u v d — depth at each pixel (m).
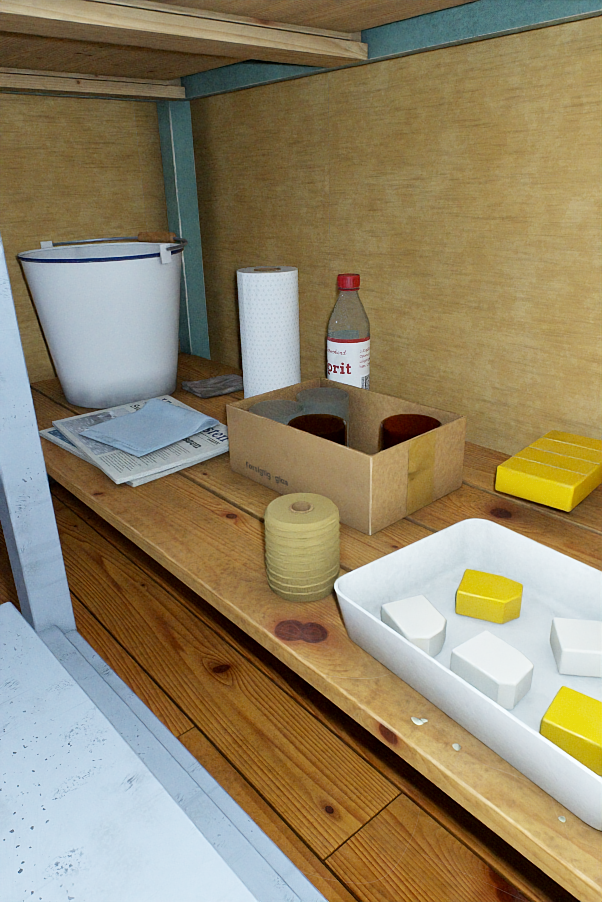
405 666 0.475
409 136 0.970
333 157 1.096
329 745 0.731
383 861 0.605
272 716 0.773
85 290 1.016
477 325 0.967
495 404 0.980
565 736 0.412
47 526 0.563
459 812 0.650
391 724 0.454
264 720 0.768
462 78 0.881
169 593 1.019
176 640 0.908
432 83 0.917
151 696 0.809
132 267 1.021
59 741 0.340
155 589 1.024
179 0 0.693
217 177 1.356
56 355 1.104
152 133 1.349
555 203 0.829
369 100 1.008
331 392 0.910
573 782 0.369
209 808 0.415
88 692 0.513
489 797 0.399
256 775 0.697
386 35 0.872
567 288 0.847
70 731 0.346
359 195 1.074
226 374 1.307
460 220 0.941
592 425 0.871
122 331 1.059
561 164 0.811
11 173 1.198
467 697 0.424
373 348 1.143
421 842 0.621
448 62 0.890
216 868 0.274
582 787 0.365
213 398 1.162
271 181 1.231
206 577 0.631
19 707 0.363
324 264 1.181
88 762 0.327
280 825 0.642
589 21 0.744
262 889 0.366
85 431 0.968
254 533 0.708
